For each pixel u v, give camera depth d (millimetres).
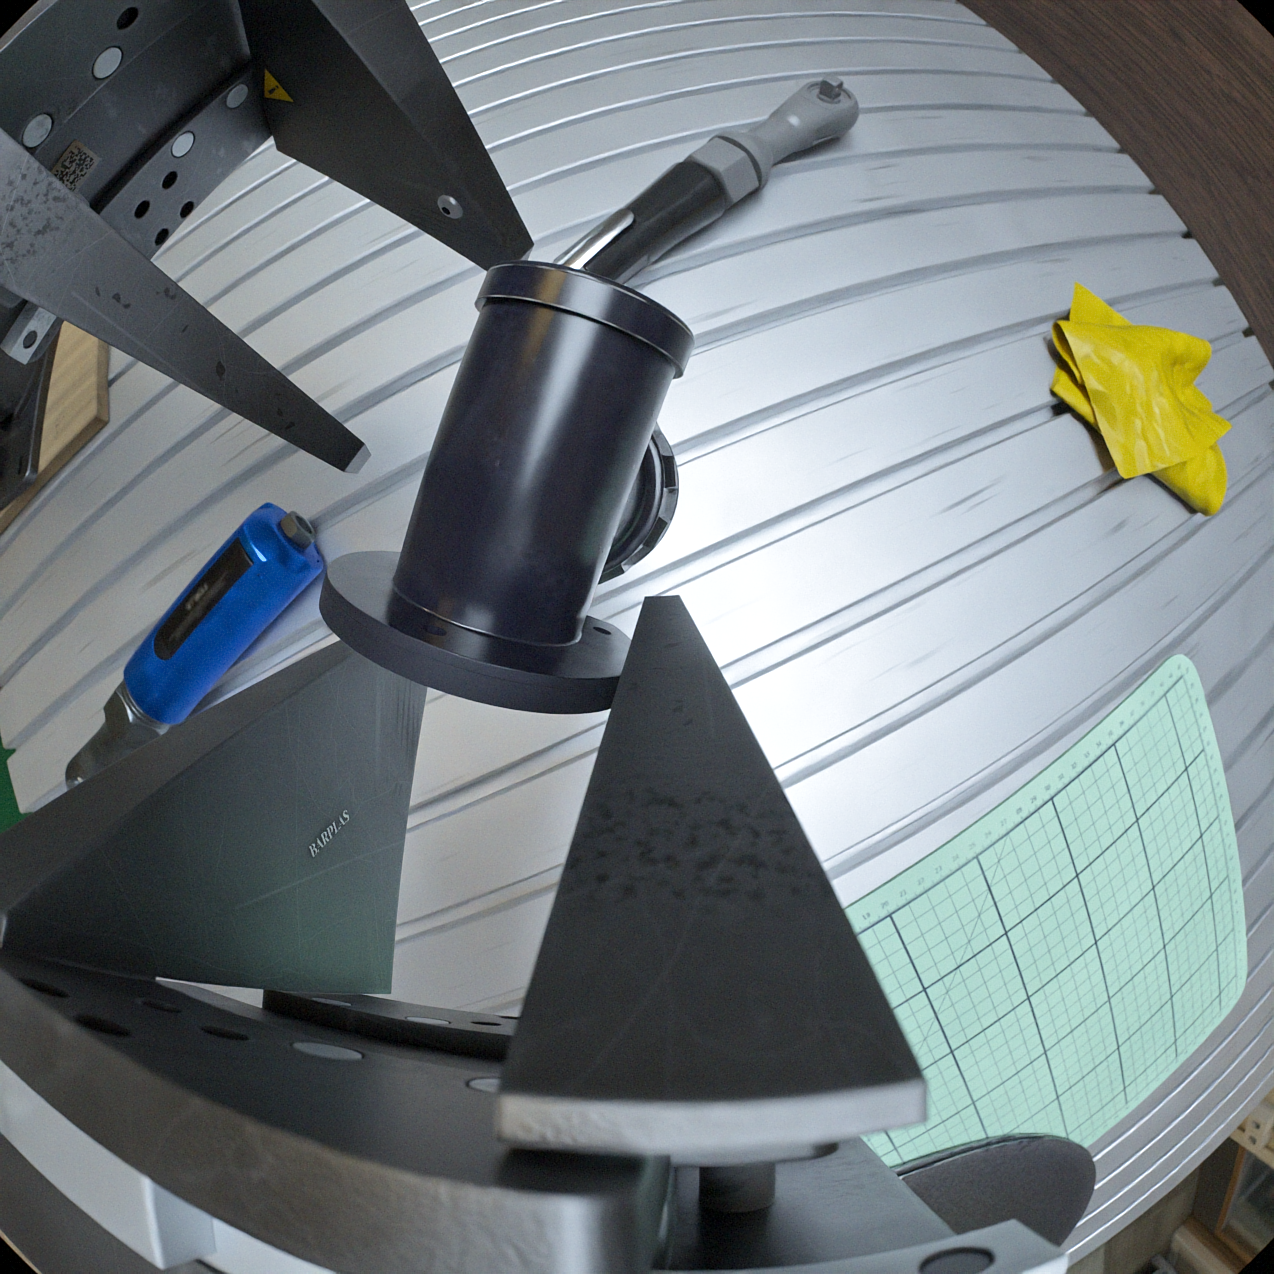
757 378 263
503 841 249
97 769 222
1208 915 231
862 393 262
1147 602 251
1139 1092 221
